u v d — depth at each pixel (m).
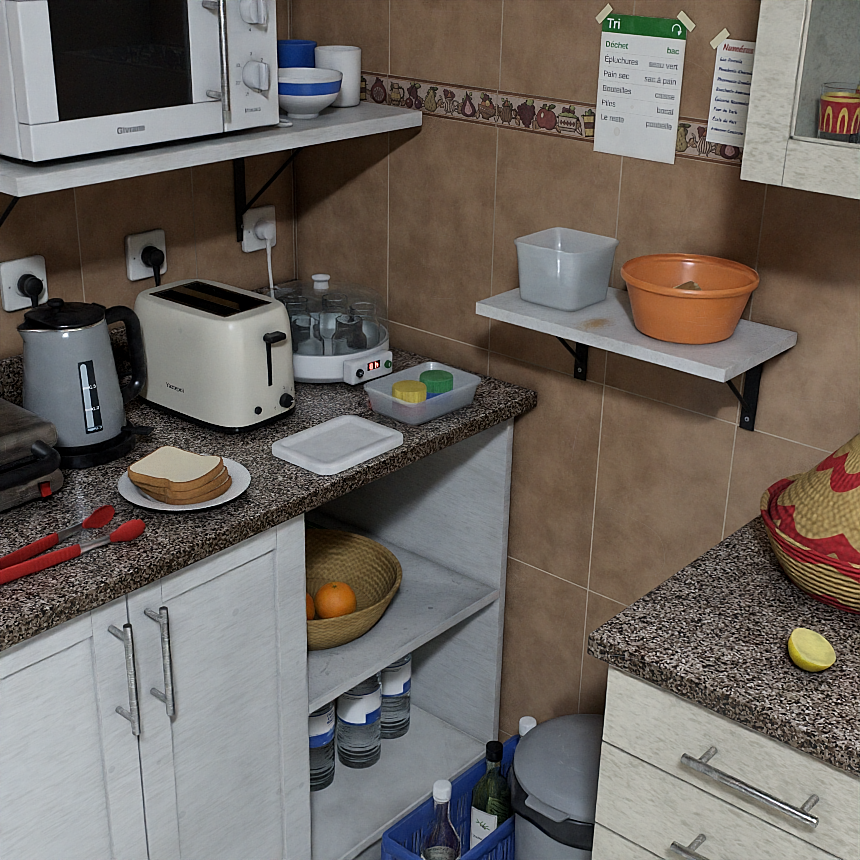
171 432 2.056
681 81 1.903
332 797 2.430
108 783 1.754
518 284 2.221
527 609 2.437
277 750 2.032
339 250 2.491
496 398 2.222
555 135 2.080
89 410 1.910
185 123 1.845
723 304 1.793
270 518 1.814
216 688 1.881
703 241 1.958
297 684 2.012
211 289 2.148
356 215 2.433
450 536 2.485
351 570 2.426
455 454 2.411
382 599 2.217
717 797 1.534
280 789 2.066
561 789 2.017
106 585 1.614
